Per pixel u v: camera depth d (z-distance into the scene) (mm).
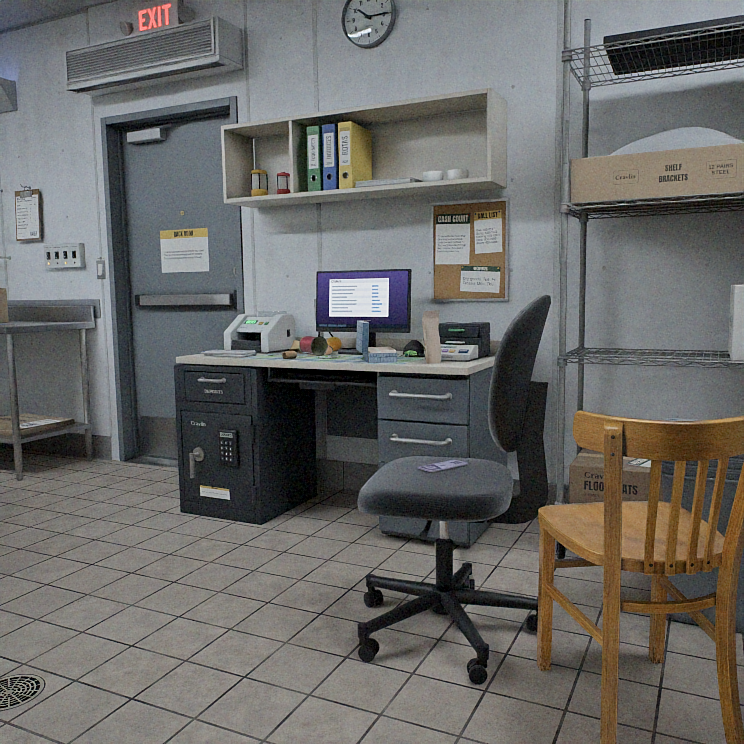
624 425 1438
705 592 2143
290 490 3374
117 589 2500
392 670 1941
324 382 2983
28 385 4731
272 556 2791
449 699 1800
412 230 3408
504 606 2136
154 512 3374
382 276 3269
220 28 3541
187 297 4105
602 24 2940
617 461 1446
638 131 2924
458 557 2752
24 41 4404
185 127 4060
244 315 3598
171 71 3709
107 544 2951
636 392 3038
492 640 2099
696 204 2694
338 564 2699
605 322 3063
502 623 2204
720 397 2897
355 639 2116
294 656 2023
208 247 4081
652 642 1955
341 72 3482
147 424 4435
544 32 3044
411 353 3112
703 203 2665
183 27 3613
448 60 3241
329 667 1961
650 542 1497
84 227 4351
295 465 3407
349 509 3377
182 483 3341
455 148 3259
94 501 3568
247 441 3144
